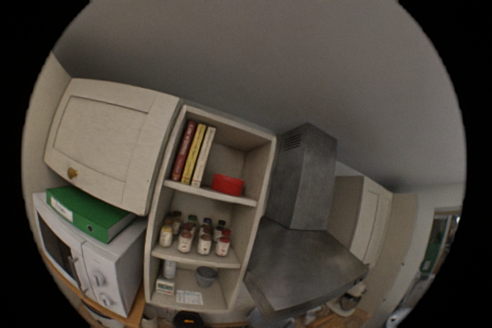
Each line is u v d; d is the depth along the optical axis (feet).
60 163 0.623
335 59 0.852
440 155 0.827
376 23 0.329
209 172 2.126
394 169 2.423
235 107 2.139
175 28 0.832
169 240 1.263
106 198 0.841
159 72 1.502
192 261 1.183
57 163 0.598
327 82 1.144
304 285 0.971
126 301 0.594
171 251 1.201
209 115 1.335
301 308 0.780
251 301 2.181
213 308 1.150
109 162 0.898
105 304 0.358
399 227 2.165
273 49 0.978
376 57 0.605
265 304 0.819
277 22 0.707
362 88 0.999
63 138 0.662
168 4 0.553
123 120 0.962
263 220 2.245
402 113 0.934
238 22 0.769
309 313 2.057
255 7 0.612
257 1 0.557
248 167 2.055
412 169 1.933
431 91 0.362
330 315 1.897
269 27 0.769
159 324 1.246
